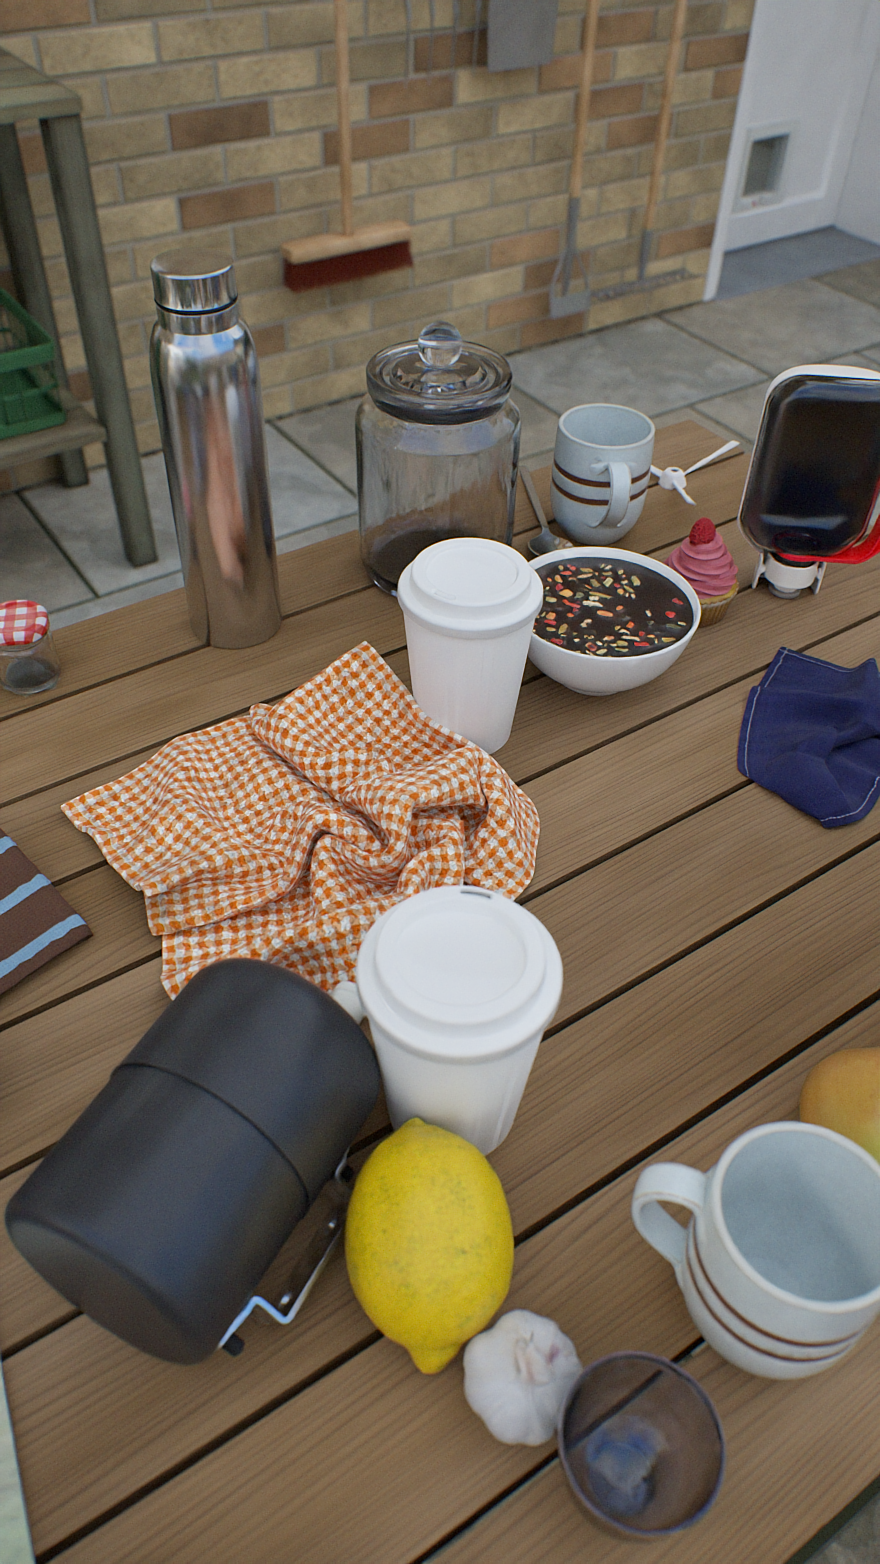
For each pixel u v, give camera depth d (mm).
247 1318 519
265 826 735
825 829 751
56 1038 624
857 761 797
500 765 788
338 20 2152
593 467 924
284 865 703
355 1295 528
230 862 681
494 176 2640
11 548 2276
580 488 941
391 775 692
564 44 2537
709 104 2864
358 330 2679
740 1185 517
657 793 772
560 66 2563
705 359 2987
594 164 2775
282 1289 526
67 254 1842
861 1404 498
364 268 2492
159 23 2055
